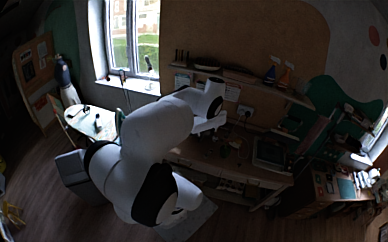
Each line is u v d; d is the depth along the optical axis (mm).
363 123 667
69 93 1370
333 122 983
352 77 655
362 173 920
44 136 1794
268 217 1415
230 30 879
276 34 782
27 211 605
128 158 218
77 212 1107
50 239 585
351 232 805
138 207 170
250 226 1350
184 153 1063
